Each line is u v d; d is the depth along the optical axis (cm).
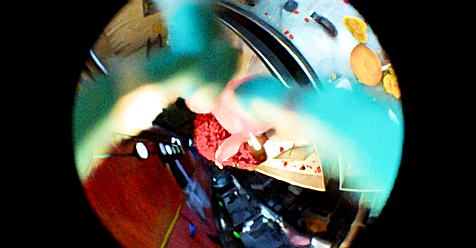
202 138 89.0
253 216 295.2
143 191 79.6
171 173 222.1
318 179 34.3
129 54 84.9
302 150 35.6
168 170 214.7
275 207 324.8
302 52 21.9
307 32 15.2
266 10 17.9
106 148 40.0
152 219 54.5
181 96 526.1
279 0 10.7
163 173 178.2
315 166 37.2
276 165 71.4
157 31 95.4
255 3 17.2
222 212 389.5
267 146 70.2
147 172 119.7
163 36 122.0
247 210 566.3
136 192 63.1
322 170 25.5
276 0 11.3
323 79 21.3
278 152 61.5
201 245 85.0
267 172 74.5
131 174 74.2
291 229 100.6
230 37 30.3
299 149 39.0
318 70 21.1
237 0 14.7
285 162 58.6
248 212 550.4
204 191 410.6
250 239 249.9
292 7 10.4
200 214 197.1
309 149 32.4
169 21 90.7
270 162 77.8
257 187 214.9
